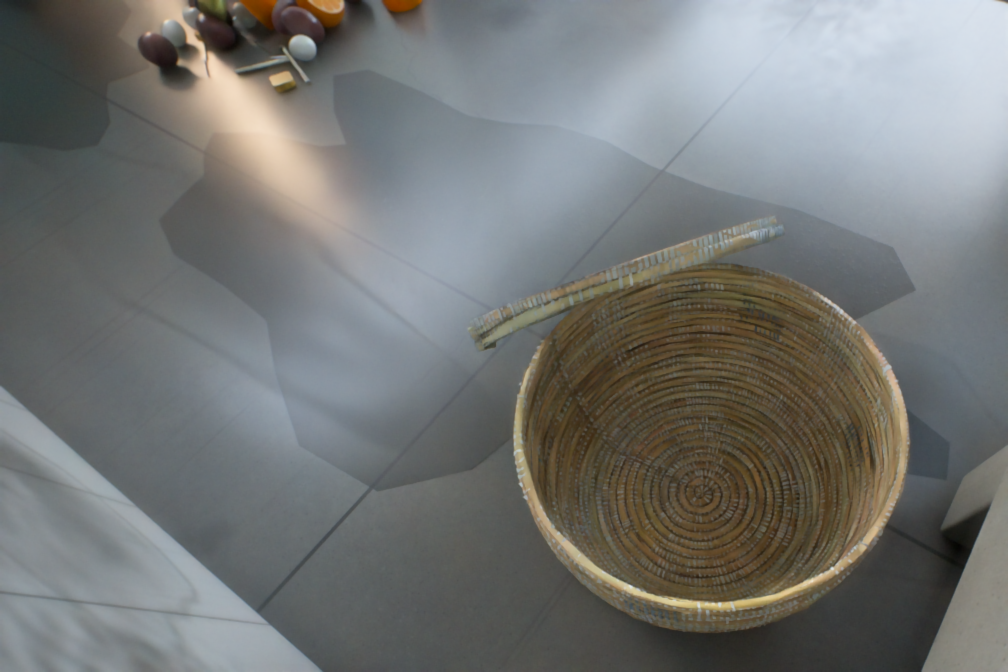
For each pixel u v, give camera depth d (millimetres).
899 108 940
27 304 830
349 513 657
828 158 893
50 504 530
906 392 696
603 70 1025
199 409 732
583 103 985
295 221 883
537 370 465
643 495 641
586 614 594
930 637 568
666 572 601
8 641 329
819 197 855
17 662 319
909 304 757
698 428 676
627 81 1007
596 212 862
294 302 807
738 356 630
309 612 608
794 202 853
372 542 640
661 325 599
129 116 1028
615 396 639
